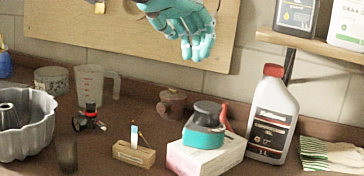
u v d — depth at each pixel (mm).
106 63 996
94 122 708
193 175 554
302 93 826
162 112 807
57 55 1057
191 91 915
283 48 808
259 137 660
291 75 822
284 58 815
